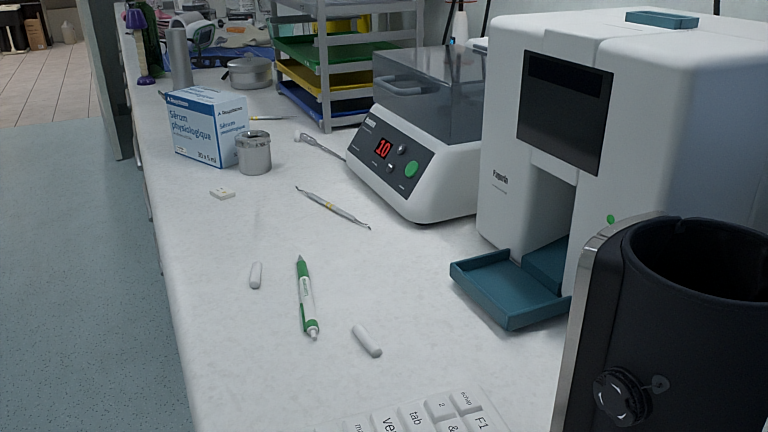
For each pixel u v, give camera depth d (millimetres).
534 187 522
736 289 335
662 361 288
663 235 338
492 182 573
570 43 435
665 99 366
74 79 5384
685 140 367
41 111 4389
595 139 429
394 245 621
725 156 391
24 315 1992
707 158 383
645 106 382
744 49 369
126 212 2739
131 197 2897
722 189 405
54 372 1727
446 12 1097
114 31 4012
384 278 562
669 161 375
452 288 545
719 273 341
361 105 1073
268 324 497
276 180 789
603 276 309
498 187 564
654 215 347
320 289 546
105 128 3961
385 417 373
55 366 1752
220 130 808
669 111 365
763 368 273
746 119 384
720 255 336
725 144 386
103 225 2618
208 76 1383
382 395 419
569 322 329
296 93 1161
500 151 549
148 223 2631
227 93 840
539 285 526
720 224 331
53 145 3650
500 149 549
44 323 1950
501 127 540
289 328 492
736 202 419
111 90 4148
